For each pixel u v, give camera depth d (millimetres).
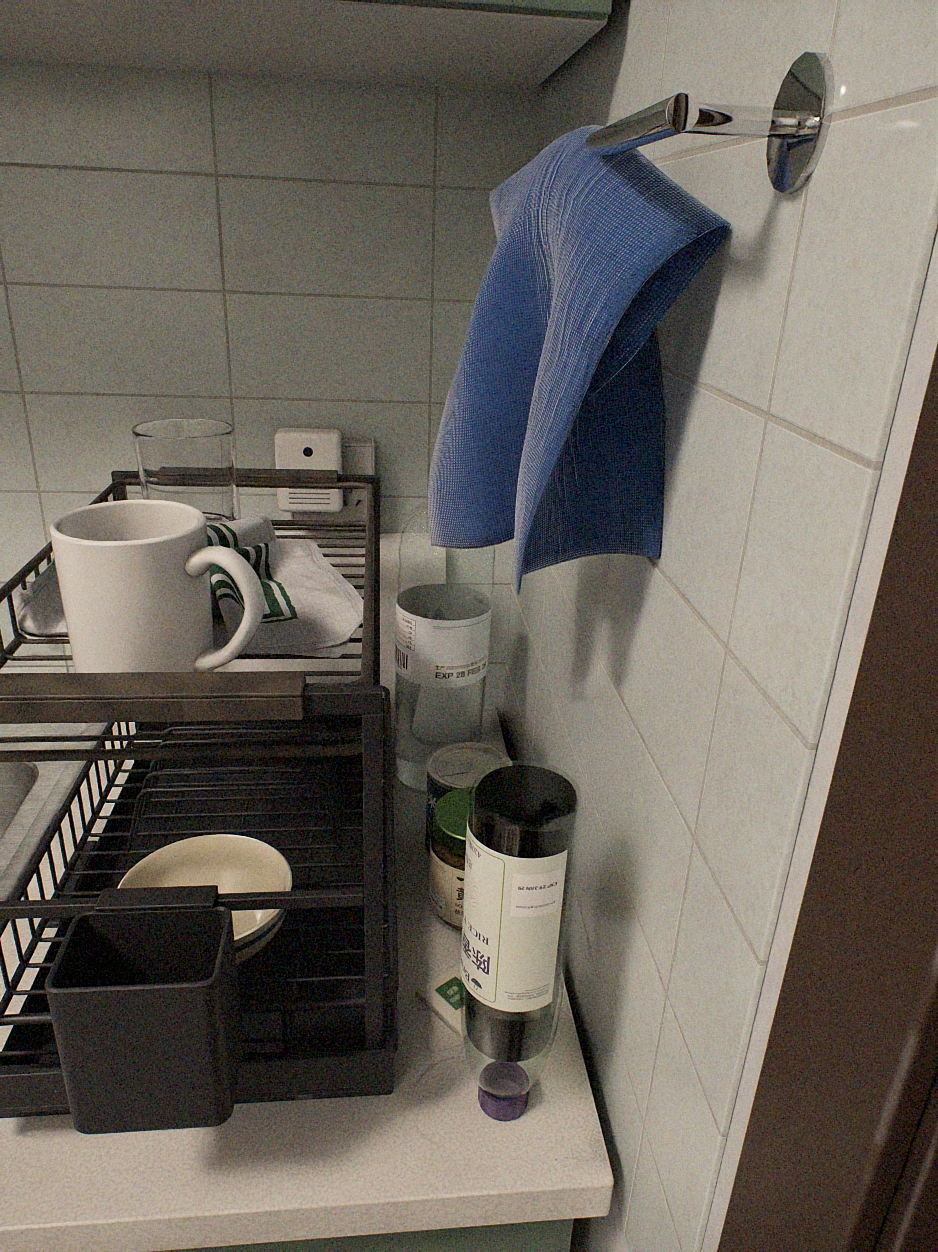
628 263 379
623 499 483
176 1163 524
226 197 819
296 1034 602
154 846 777
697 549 419
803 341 314
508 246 458
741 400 368
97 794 857
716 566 395
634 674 522
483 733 993
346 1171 524
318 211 832
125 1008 418
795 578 321
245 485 787
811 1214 291
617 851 560
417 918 720
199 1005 422
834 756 301
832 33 294
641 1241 511
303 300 862
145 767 873
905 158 253
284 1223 508
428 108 807
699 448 416
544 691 803
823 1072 283
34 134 784
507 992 493
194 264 839
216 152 804
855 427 280
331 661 963
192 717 418
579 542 506
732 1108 386
